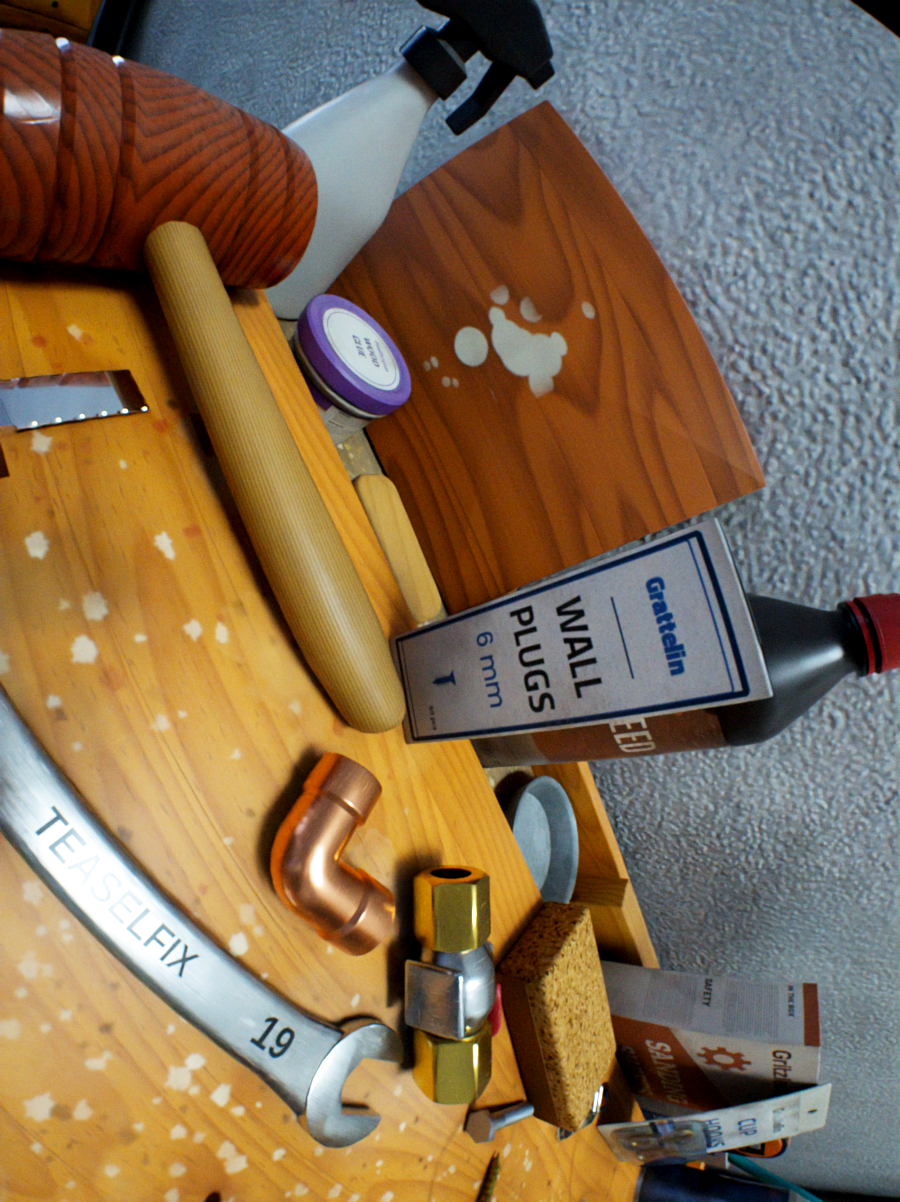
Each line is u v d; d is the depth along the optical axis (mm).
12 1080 51
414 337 254
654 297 196
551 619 128
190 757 109
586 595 120
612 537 242
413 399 266
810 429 186
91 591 100
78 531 101
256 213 118
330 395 204
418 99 139
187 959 84
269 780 124
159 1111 68
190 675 116
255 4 236
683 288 195
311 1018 102
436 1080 108
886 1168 226
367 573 185
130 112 69
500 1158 133
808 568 209
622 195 189
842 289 147
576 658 121
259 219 121
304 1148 86
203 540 130
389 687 142
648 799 324
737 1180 176
